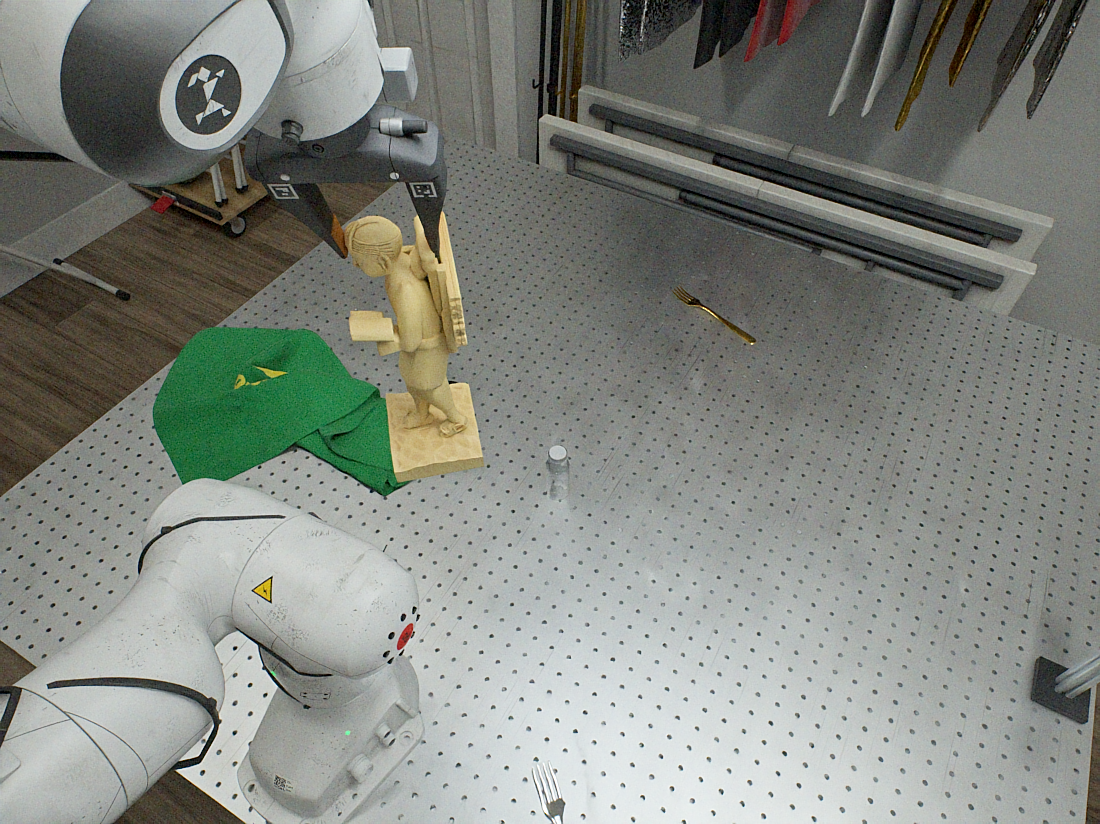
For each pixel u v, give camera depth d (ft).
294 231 9.266
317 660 1.856
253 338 4.179
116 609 1.698
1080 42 4.968
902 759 2.783
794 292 4.501
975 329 4.307
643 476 3.605
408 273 1.986
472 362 4.088
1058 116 5.319
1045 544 3.388
